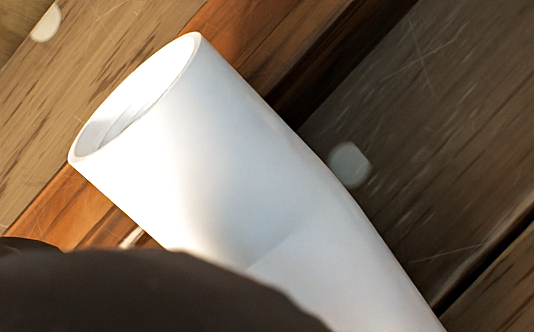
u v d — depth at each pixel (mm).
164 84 190
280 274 169
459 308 193
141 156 160
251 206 167
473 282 194
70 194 238
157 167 161
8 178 263
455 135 201
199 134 161
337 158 214
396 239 203
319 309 165
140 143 158
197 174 162
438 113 204
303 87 206
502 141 196
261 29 220
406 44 211
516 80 197
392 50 213
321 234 172
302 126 220
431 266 198
